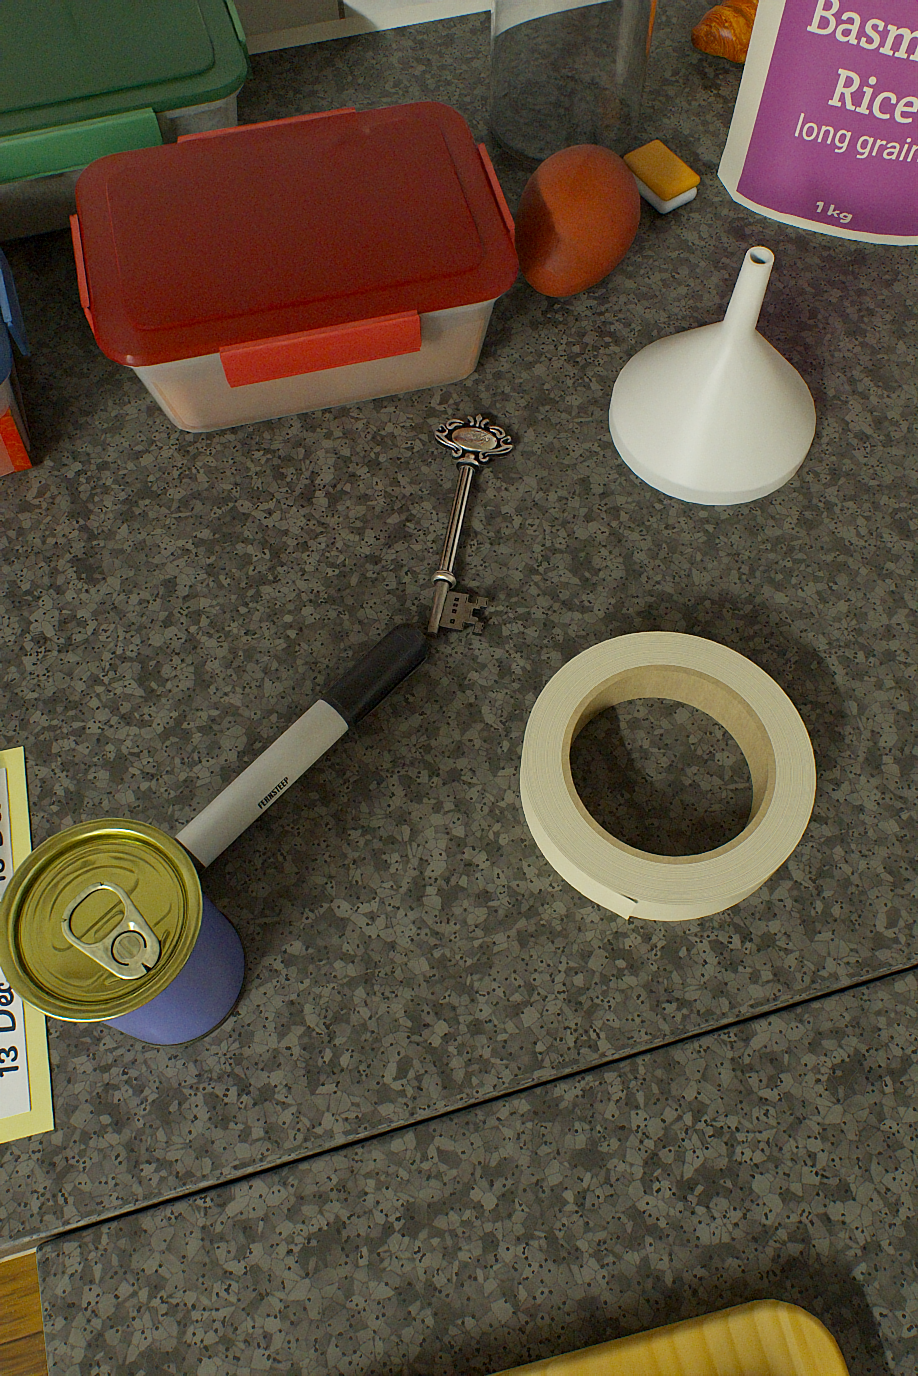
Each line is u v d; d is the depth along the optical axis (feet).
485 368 1.723
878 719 1.458
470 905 1.349
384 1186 1.211
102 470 1.637
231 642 1.510
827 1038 1.279
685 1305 1.160
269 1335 1.149
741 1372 1.089
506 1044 1.277
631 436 1.608
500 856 1.376
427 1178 1.214
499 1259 1.180
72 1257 1.181
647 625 1.521
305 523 1.595
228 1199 1.205
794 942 1.328
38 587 1.549
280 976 1.311
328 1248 1.184
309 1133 1.235
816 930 1.335
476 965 1.317
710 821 1.396
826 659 1.497
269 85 2.019
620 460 1.644
